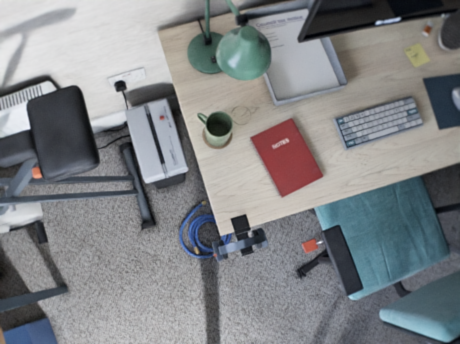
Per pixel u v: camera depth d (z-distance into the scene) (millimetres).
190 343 1860
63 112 953
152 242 1891
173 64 1196
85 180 1601
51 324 1850
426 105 1207
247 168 1176
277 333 1872
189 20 1230
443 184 1948
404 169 1188
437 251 1419
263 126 1187
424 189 1438
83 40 1157
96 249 1883
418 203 1429
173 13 1165
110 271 1876
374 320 1887
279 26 1207
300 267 1898
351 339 1878
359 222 1417
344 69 1208
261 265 1895
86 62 1290
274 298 1885
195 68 1189
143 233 1894
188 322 1867
